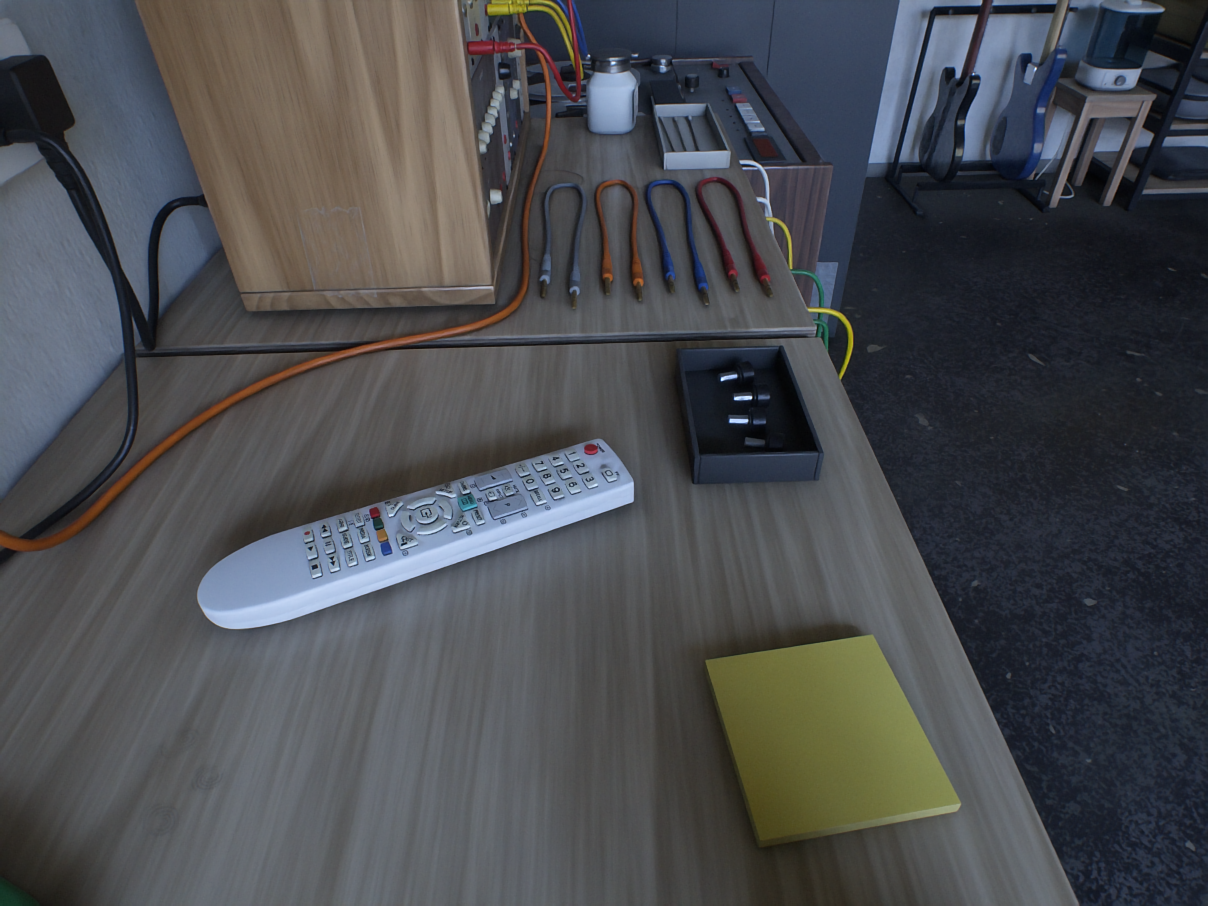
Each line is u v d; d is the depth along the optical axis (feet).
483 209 1.717
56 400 1.582
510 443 1.472
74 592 1.203
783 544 1.250
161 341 1.803
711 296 1.913
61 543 1.288
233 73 1.523
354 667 1.084
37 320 1.534
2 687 1.069
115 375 1.693
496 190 1.939
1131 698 4.328
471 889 0.852
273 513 1.335
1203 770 3.988
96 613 1.169
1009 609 4.839
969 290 8.126
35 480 1.418
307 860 0.880
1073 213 9.653
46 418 1.552
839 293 7.089
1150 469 5.842
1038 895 0.833
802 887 0.846
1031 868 0.855
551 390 1.608
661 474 1.392
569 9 1.868
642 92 4.830
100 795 0.944
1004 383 6.775
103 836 0.905
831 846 0.879
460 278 1.821
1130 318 7.605
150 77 1.949
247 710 1.033
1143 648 4.587
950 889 0.840
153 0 1.438
